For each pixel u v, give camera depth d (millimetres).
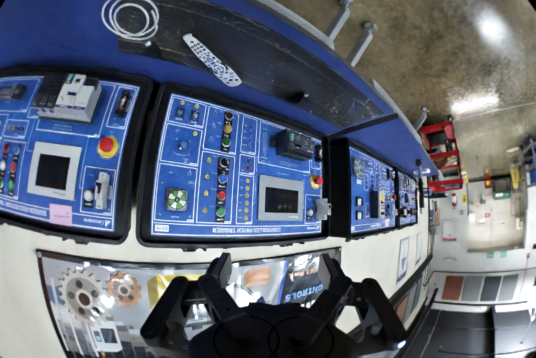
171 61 415
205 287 110
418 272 2840
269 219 654
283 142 674
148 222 446
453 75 953
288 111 702
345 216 831
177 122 513
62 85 251
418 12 584
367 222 950
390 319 72
